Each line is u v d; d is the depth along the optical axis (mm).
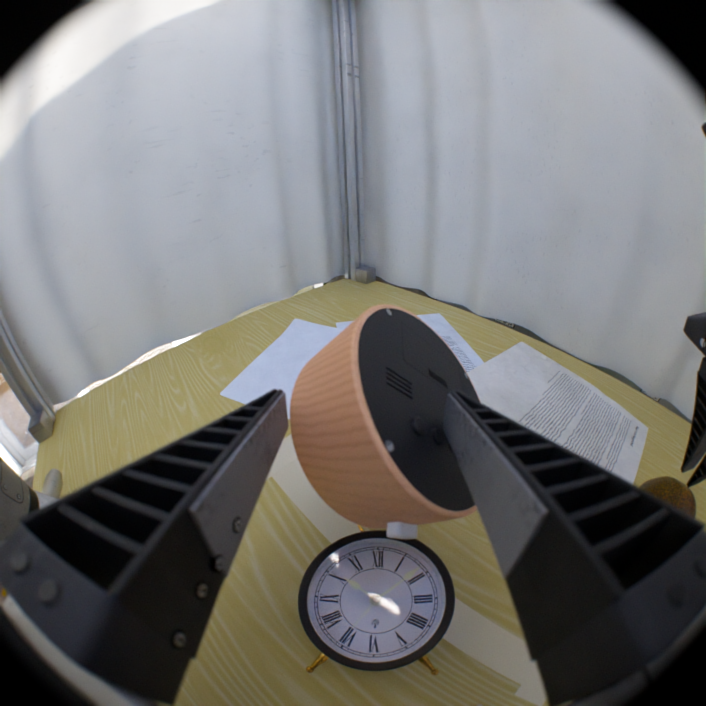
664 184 151
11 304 204
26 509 90
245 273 534
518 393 324
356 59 362
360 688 94
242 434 64
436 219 490
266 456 77
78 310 306
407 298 587
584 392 309
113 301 364
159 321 446
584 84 150
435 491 81
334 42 332
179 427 300
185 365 411
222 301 509
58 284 265
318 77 394
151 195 324
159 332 456
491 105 283
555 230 342
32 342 255
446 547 184
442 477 87
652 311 254
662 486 118
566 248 333
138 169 286
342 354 93
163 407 329
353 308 551
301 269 632
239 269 520
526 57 187
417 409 97
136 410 323
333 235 660
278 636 128
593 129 190
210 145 354
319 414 93
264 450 76
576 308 356
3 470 82
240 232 484
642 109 105
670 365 239
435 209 481
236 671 98
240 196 446
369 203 615
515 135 295
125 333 401
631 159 170
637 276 255
